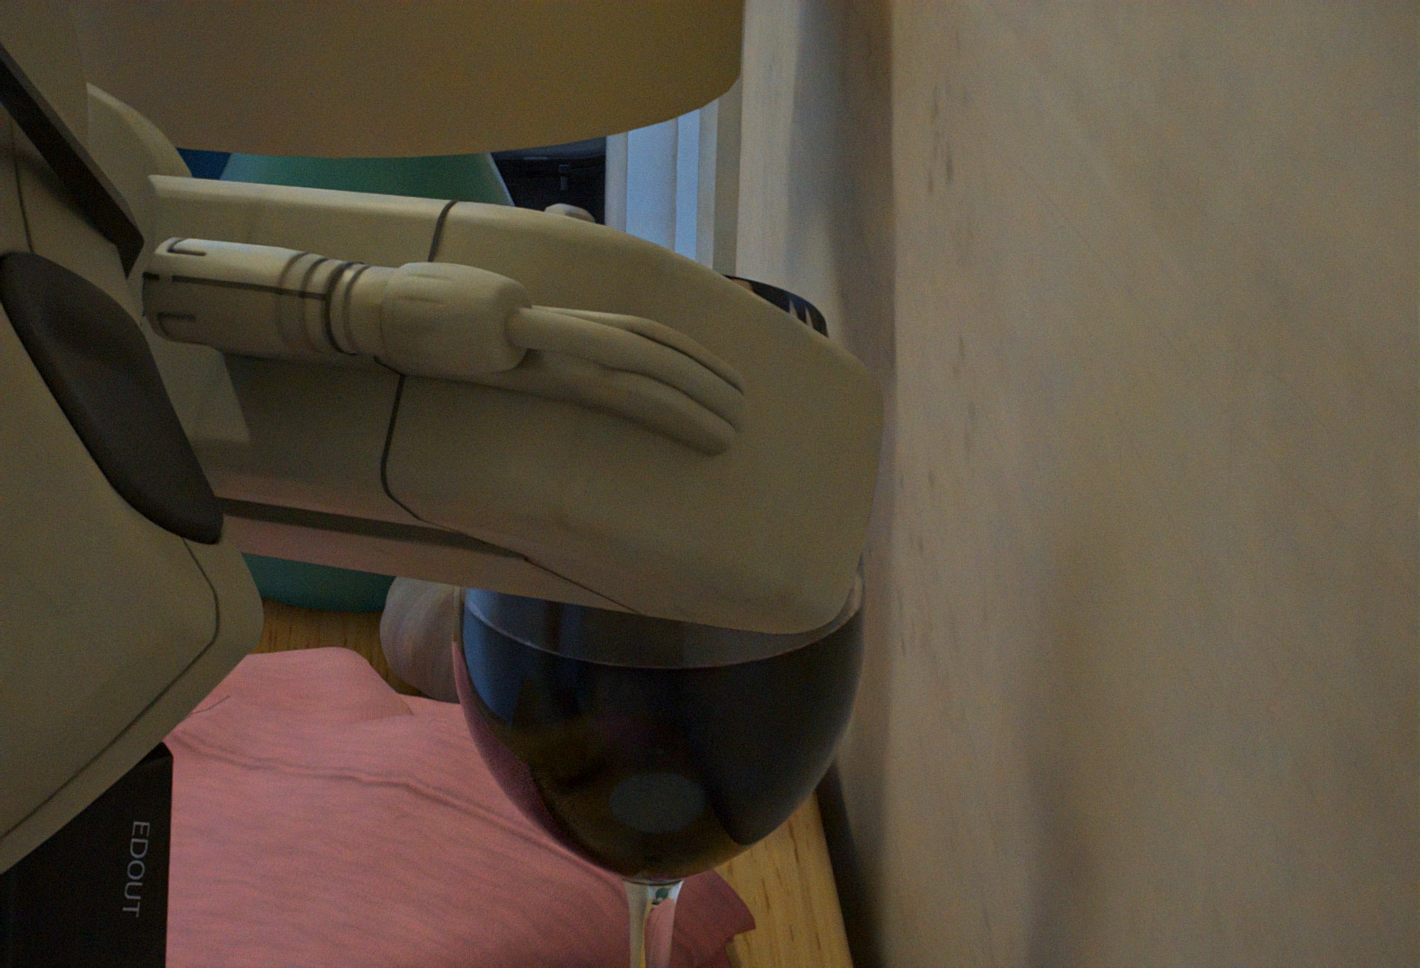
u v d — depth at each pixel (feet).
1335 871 1.128
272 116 2.460
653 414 0.941
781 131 3.411
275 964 2.000
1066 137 1.673
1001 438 1.891
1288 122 1.198
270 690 2.393
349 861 2.091
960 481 2.062
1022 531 1.814
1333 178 1.132
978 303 1.984
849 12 2.735
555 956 2.060
